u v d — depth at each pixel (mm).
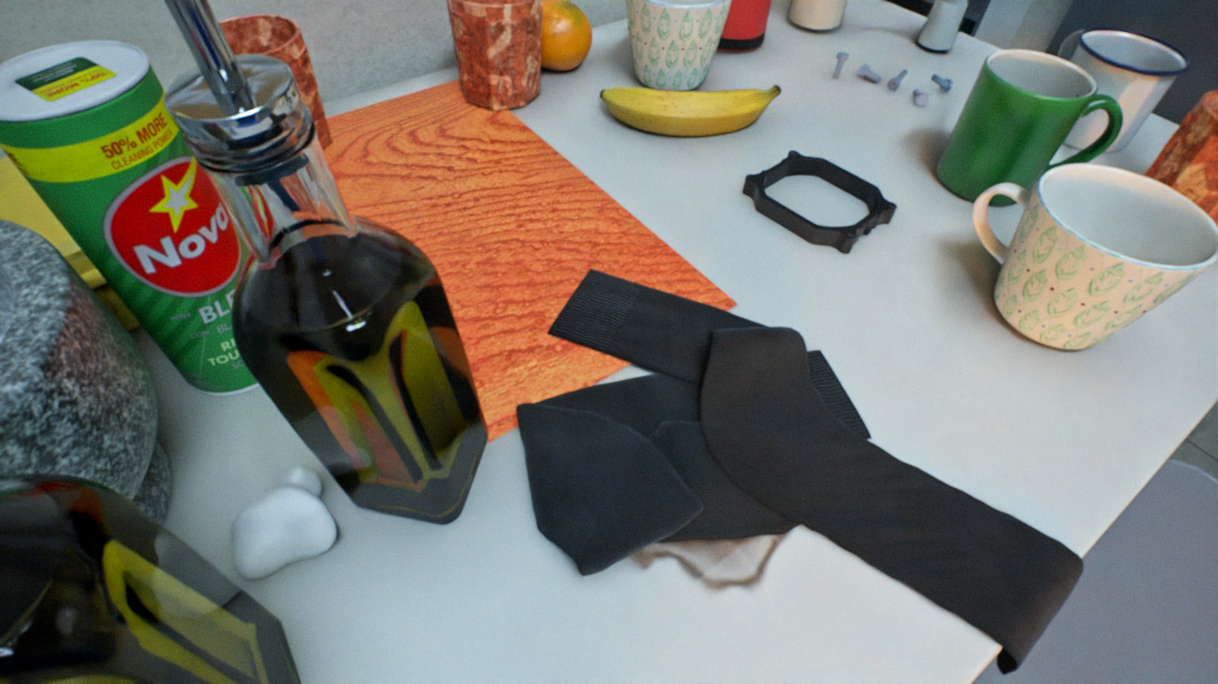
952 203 503
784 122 580
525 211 479
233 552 302
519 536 311
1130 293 340
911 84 637
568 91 608
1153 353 401
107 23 465
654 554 306
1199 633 570
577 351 388
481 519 316
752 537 313
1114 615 581
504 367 379
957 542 311
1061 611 584
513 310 410
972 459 346
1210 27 1262
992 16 1637
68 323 228
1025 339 407
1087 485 337
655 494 310
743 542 312
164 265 289
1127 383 384
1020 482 337
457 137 546
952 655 278
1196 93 1327
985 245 430
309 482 302
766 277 440
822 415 358
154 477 308
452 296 417
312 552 292
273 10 526
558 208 483
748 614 289
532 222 471
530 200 488
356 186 496
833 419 357
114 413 246
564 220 473
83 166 245
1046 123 440
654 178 515
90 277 347
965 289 437
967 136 480
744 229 474
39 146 235
